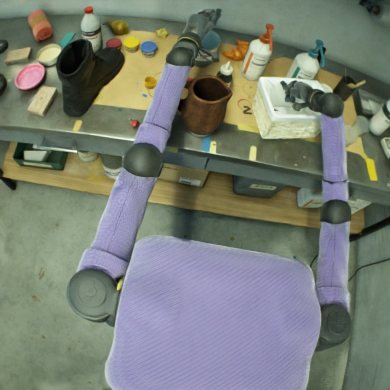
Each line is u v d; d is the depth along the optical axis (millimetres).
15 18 1090
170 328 494
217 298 535
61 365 1394
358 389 1310
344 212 712
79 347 1450
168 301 514
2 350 1359
